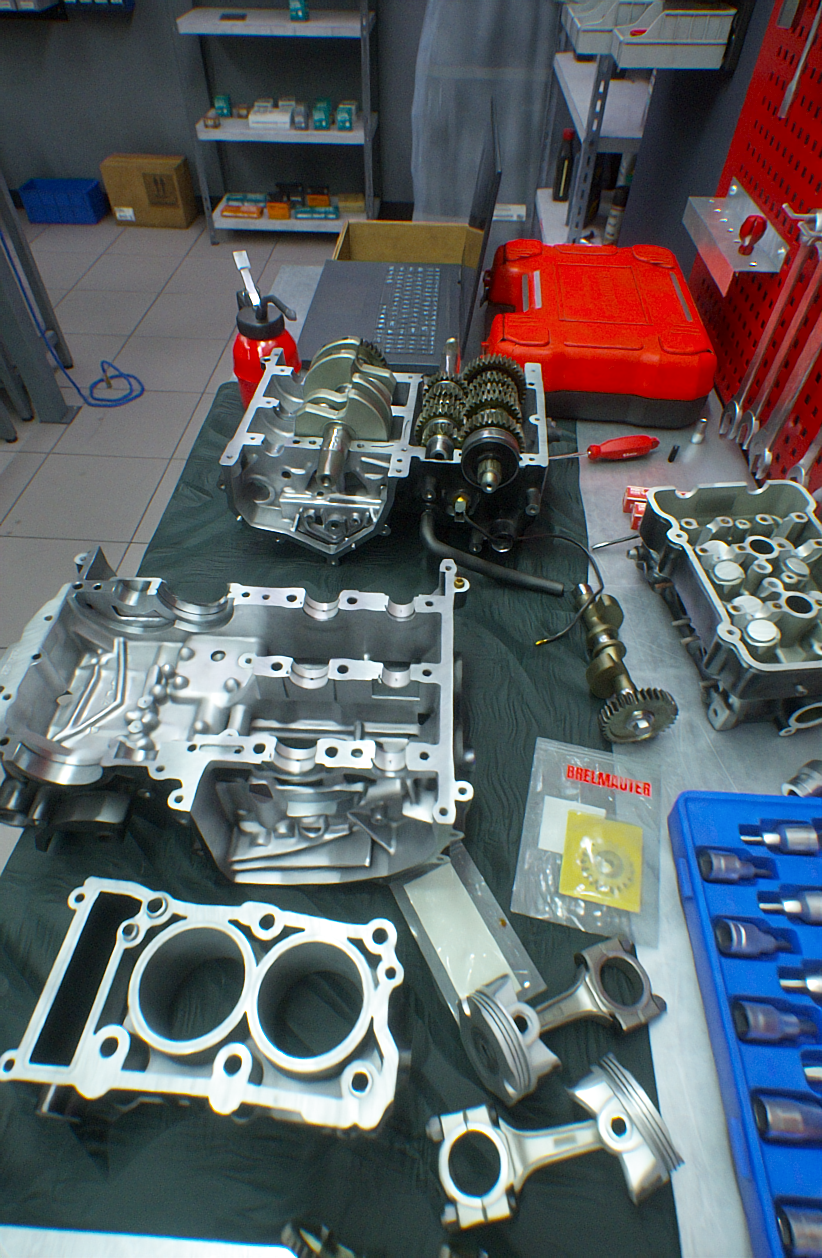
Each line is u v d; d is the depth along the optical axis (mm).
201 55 3487
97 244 3742
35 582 2043
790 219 872
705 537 714
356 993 507
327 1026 493
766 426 846
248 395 984
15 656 538
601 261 1129
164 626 615
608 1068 433
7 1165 440
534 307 1015
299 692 543
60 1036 446
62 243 3747
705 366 927
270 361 851
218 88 3586
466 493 749
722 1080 462
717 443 979
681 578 686
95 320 3153
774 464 879
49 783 501
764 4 1060
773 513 769
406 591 779
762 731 661
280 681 532
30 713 534
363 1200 430
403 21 3337
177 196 3770
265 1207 427
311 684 541
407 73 3488
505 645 725
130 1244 417
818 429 781
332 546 799
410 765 477
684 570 678
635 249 1149
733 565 671
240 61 3495
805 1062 463
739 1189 436
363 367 800
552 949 529
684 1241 419
